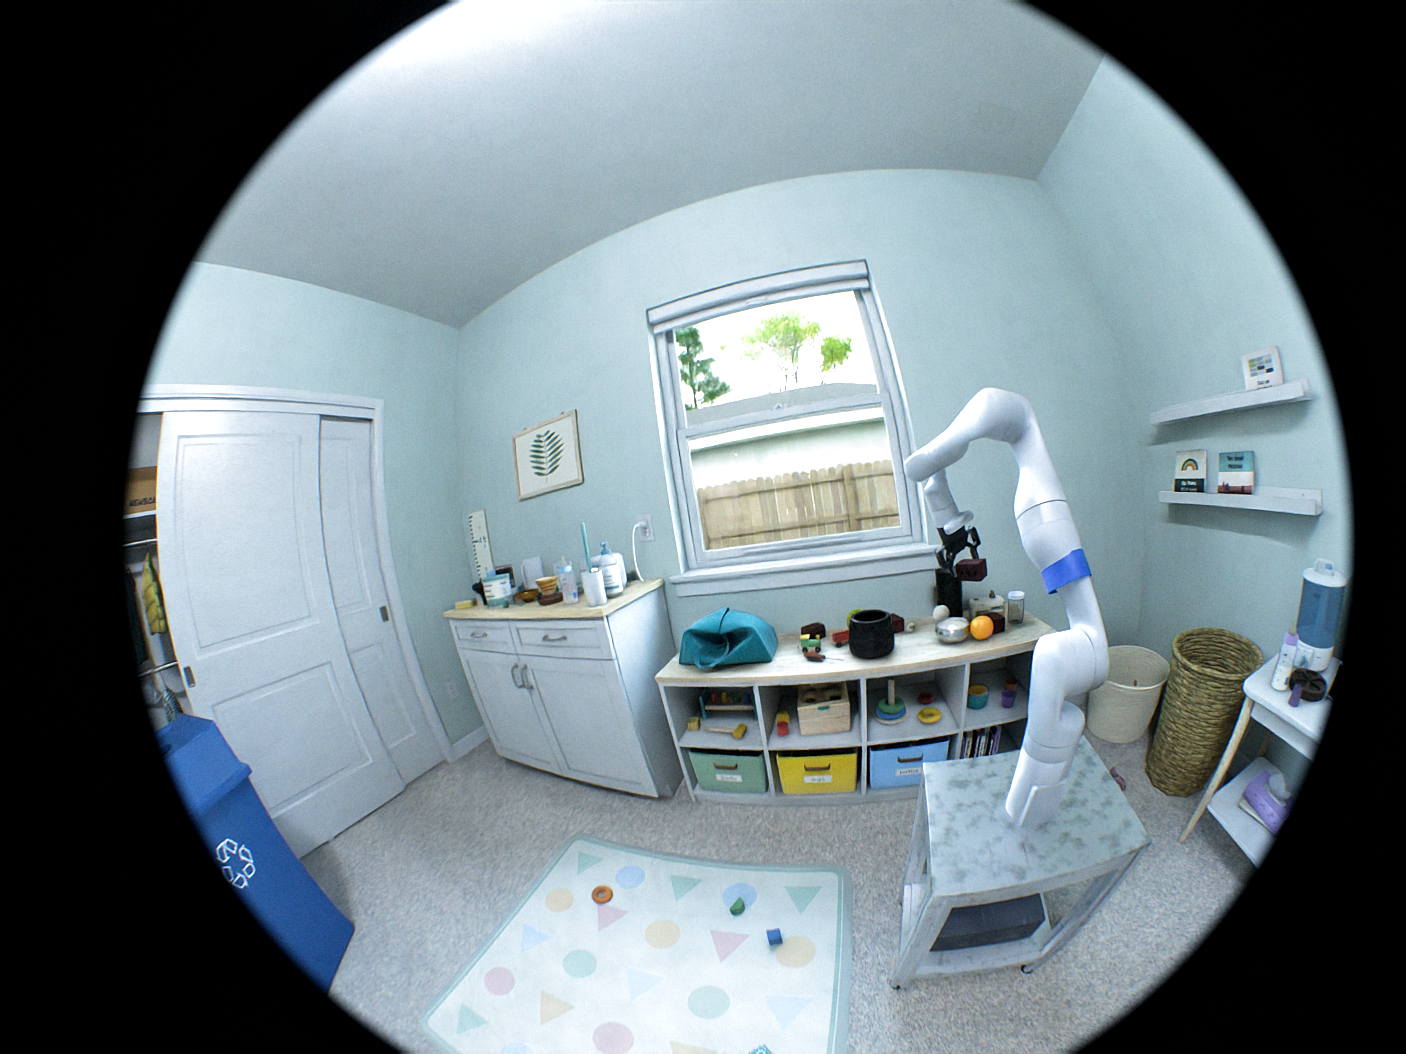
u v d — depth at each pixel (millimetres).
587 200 1077
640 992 383
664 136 801
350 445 1101
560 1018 249
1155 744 547
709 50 398
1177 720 457
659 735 1266
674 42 345
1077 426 1013
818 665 1063
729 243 1259
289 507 750
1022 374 1055
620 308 1417
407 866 601
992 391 461
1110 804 264
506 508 1710
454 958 319
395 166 397
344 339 915
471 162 598
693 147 889
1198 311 344
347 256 634
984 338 1075
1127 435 934
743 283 1283
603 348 1461
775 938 542
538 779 1342
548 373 1549
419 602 1458
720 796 1172
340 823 596
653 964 481
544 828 1018
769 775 1108
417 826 835
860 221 1109
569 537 1619
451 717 1485
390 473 1327
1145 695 682
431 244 916
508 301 1577
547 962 424
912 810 951
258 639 527
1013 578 1171
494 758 1478
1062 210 758
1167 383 639
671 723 1170
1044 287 943
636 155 878
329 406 917
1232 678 283
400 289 1075
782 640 1329
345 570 1065
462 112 349
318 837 442
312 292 623
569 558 1634
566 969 417
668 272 1342
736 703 1310
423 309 1337
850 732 1083
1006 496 1145
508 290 1547
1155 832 325
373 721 1036
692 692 1374
